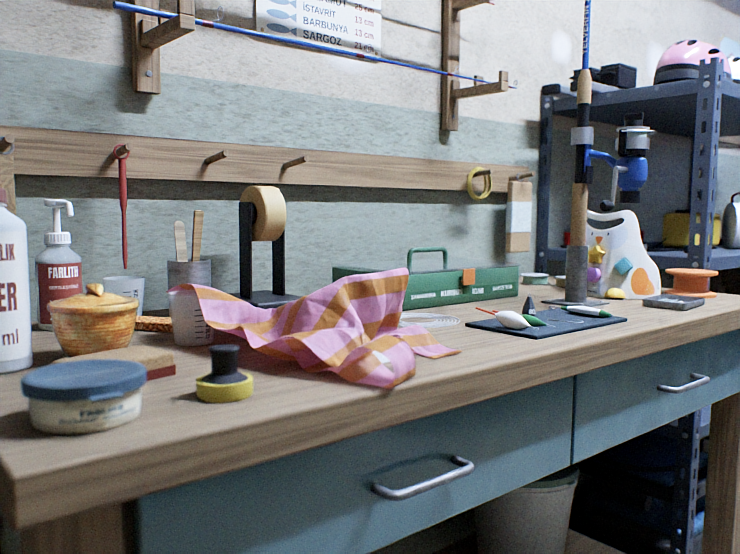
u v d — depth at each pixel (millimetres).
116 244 1065
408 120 1456
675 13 2197
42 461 446
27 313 692
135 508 513
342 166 1320
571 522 1831
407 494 647
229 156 1157
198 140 1118
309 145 1292
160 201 1106
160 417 541
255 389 627
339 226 1357
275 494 586
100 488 459
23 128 943
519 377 767
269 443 548
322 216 1327
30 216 979
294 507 601
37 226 987
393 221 1454
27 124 966
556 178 1839
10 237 665
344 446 634
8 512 432
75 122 1009
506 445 803
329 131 1320
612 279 1294
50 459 449
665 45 2172
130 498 475
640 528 1713
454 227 1584
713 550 1367
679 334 1029
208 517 545
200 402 583
